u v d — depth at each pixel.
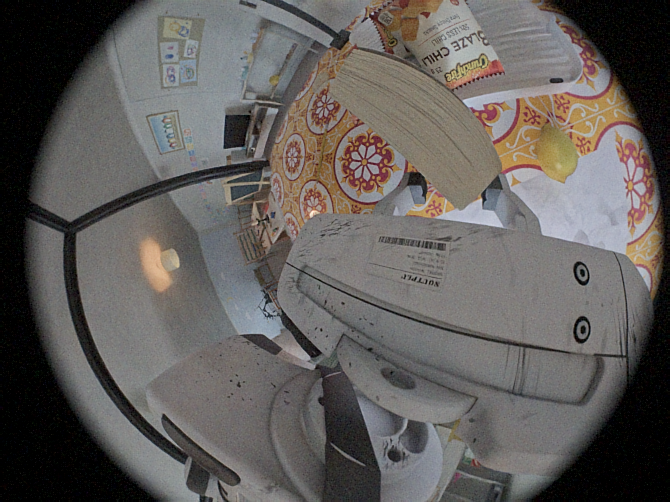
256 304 4.345
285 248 2.905
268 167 0.543
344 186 0.298
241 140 1.649
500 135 0.072
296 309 0.066
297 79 1.043
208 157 1.624
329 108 0.237
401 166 0.199
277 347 0.121
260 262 4.708
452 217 0.170
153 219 0.882
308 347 0.063
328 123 0.254
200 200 2.446
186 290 1.526
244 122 1.345
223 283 3.770
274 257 3.947
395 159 0.200
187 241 2.306
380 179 0.235
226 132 1.296
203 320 1.673
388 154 0.205
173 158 1.001
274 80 0.921
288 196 0.496
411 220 0.054
